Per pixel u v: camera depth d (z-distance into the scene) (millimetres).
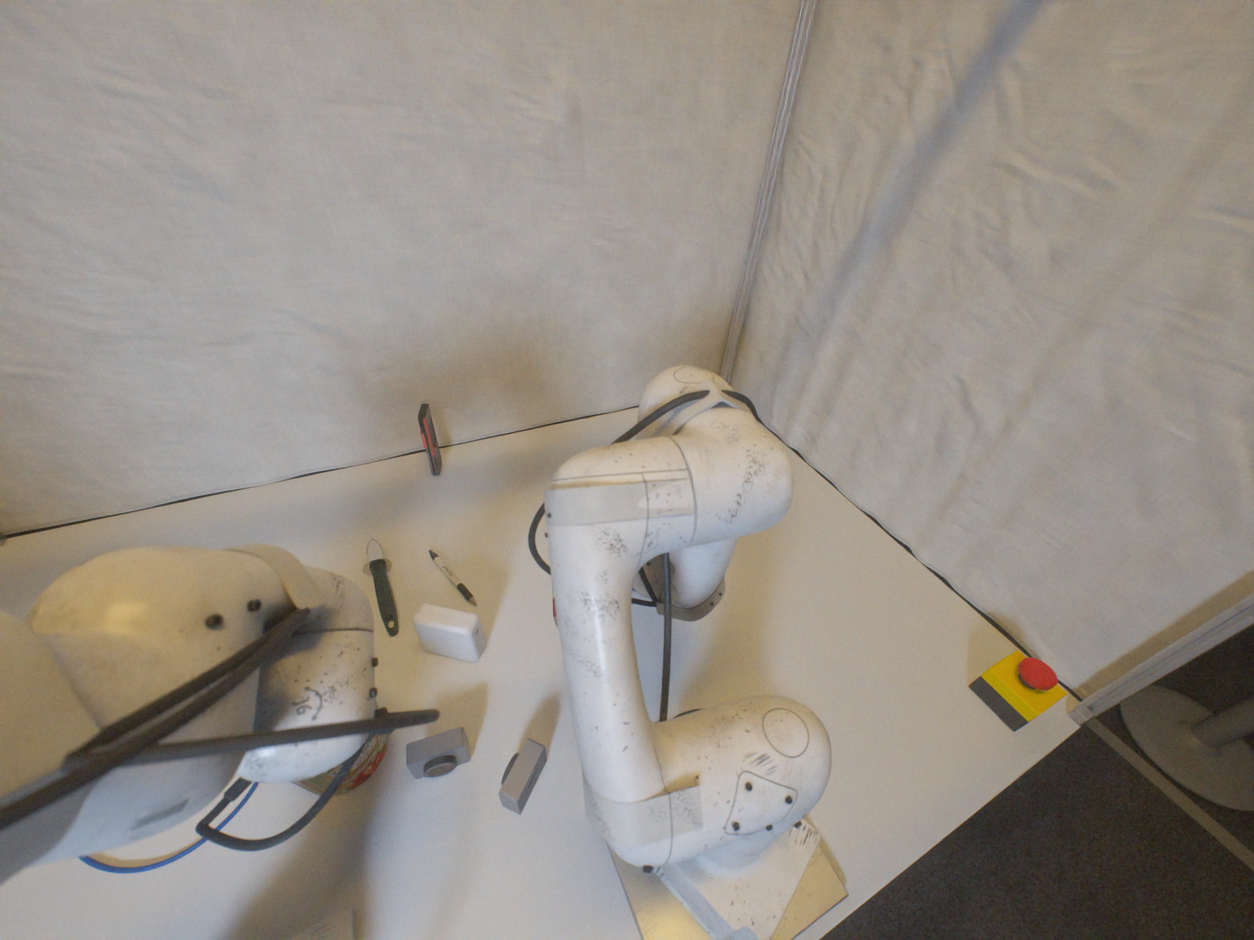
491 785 540
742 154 892
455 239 765
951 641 726
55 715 155
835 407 932
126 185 574
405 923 450
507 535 821
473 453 980
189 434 769
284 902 455
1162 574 560
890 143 719
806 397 997
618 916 465
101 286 617
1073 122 533
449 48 626
